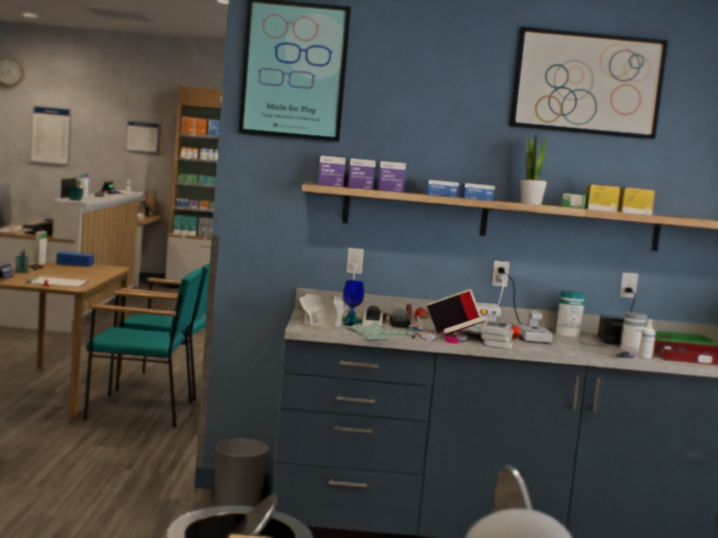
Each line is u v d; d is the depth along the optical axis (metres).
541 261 4.249
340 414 3.769
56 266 6.025
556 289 4.266
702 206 4.215
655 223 4.226
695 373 3.720
